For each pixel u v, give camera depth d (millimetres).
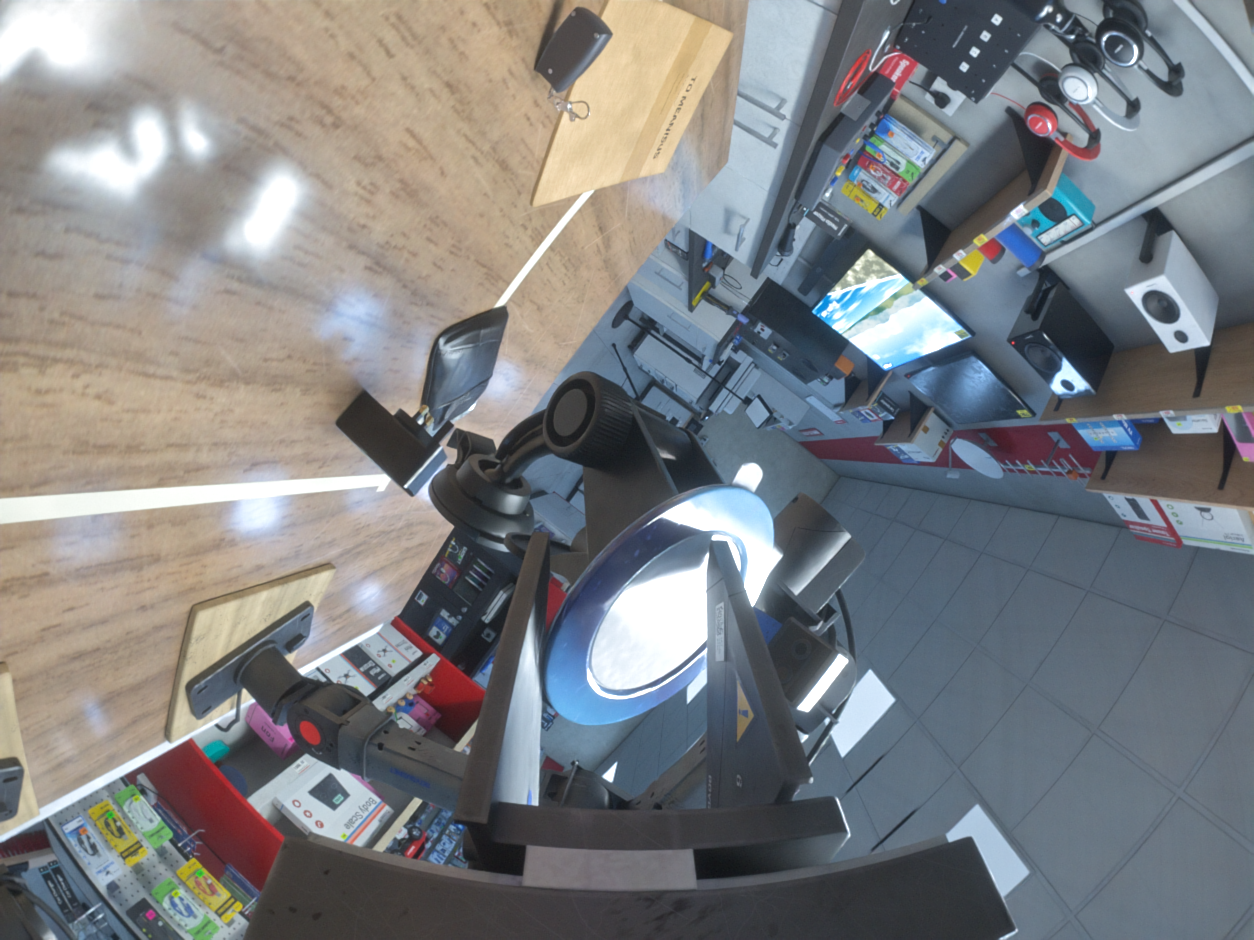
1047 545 2453
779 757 66
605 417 127
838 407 4172
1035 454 2175
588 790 390
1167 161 510
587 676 119
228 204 167
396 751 373
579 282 648
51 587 148
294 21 125
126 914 343
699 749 373
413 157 260
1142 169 588
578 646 112
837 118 751
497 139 314
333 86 172
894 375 2823
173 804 829
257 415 280
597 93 359
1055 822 1232
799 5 470
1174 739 945
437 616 3133
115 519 190
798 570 336
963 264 1222
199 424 231
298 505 387
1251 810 438
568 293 642
